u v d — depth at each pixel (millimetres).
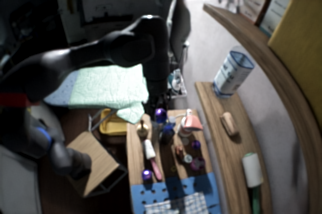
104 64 2314
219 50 624
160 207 539
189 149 764
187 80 1131
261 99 387
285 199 201
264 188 288
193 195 594
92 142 811
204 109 453
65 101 812
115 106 864
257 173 274
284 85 104
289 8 78
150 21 273
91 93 882
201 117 897
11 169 528
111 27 2082
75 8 1945
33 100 180
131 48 264
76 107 815
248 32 163
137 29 269
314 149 58
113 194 1167
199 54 862
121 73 1032
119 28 2140
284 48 112
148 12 2249
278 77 112
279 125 304
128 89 948
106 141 1523
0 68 1010
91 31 2033
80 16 2048
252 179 274
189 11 922
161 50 323
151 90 397
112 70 1039
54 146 412
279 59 127
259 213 218
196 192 613
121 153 1471
